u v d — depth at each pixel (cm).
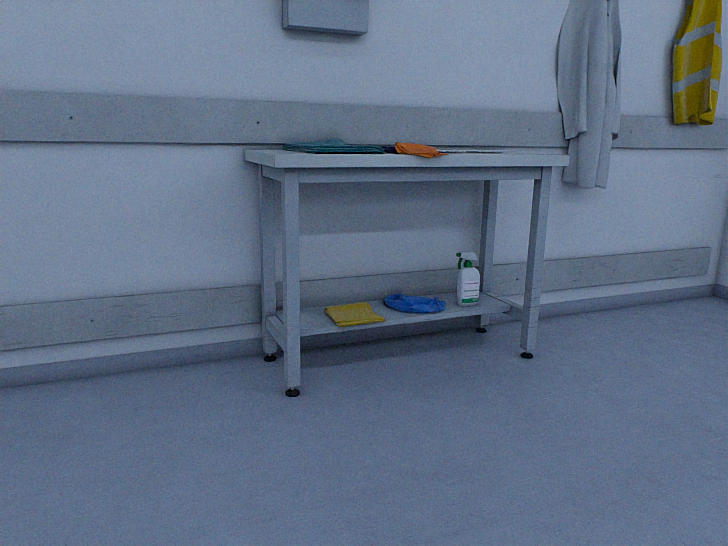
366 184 229.6
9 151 180.3
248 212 213.8
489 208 244.6
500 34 237.8
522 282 269.2
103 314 200.1
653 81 275.2
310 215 223.4
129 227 198.9
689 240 309.8
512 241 264.1
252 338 225.6
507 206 258.6
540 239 217.9
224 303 216.0
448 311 225.0
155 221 201.8
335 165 175.6
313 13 199.0
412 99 229.1
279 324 206.1
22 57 176.1
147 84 191.1
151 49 189.2
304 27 200.4
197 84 197.1
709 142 296.2
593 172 253.6
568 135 258.2
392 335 250.0
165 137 195.1
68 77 181.9
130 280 203.0
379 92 223.1
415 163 185.9
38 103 178.7
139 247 201.7
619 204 284.4
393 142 227.9
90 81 184.5
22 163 182.3
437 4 224.2
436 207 244.5
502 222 259.5
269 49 203.6
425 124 231.6
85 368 203.5
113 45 184.8
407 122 228.3
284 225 178.7
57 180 187.2
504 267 263.1
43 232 189.0
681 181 297.5
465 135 239.8
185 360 216.8
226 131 202.3
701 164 300.4
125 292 203.2
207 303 213.5
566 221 273.8
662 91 278.8
